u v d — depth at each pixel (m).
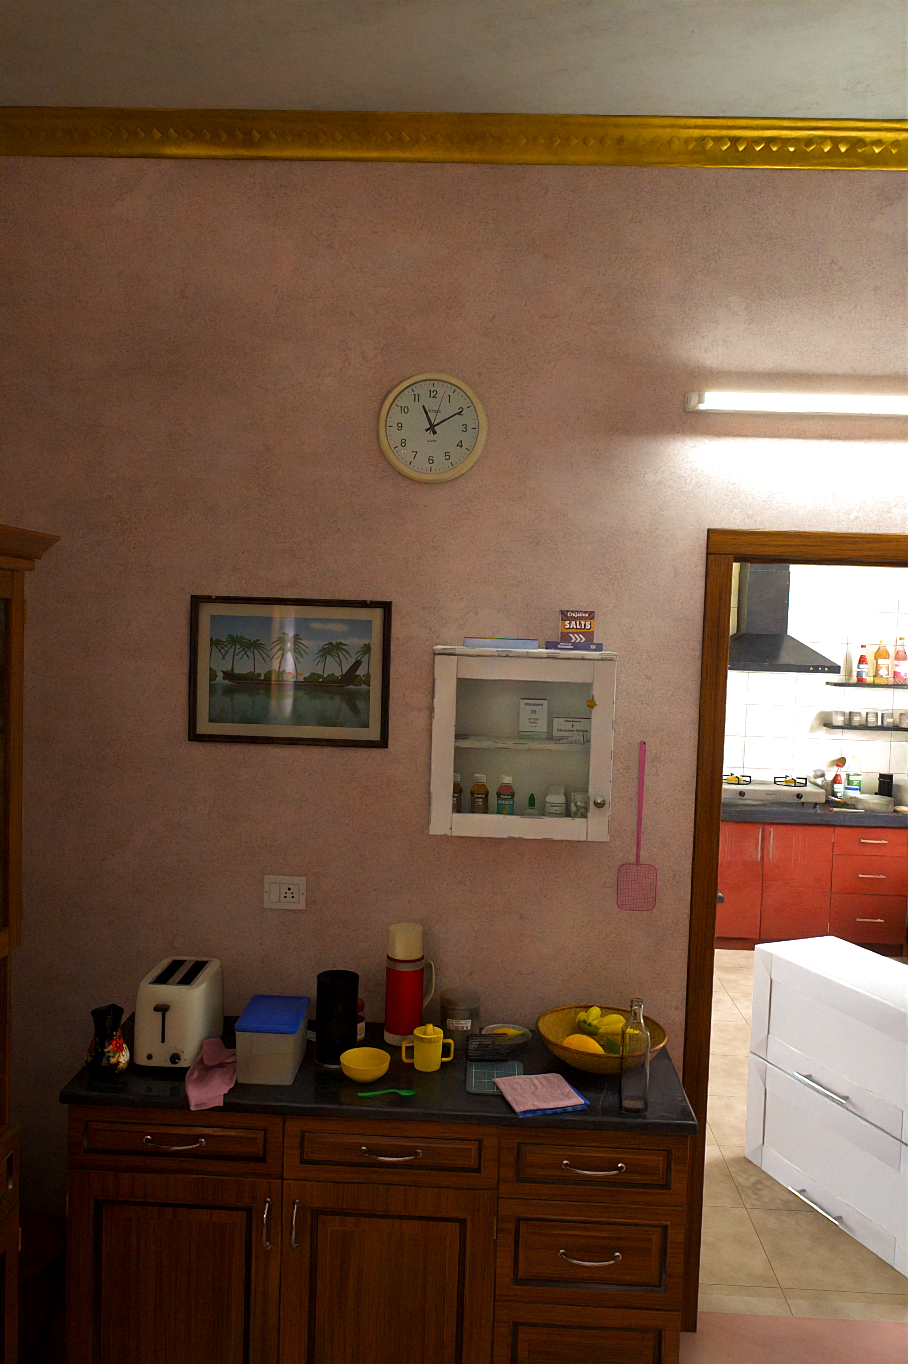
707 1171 3.531
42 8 2.131
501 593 2.639
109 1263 2.285
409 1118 2.222
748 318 2.577
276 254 2.613
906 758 6.426
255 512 2.651
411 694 2.661
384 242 2.601
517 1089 2.296
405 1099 2.264
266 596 2.662
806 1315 2.802
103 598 2.678
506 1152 2.234
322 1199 2.255
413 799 2.676
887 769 6.434
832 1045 3.260
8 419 2.661
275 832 2.695
